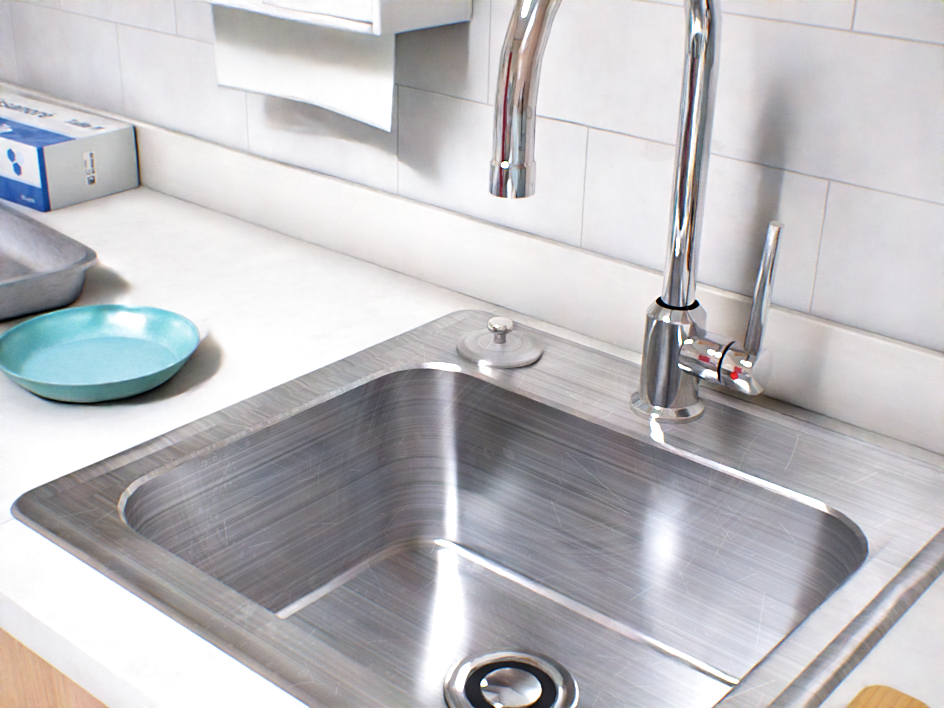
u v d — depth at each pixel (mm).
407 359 975
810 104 852
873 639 669
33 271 1117
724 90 891
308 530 929
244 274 1136
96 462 814
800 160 870
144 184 1362
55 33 1396
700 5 777
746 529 834
